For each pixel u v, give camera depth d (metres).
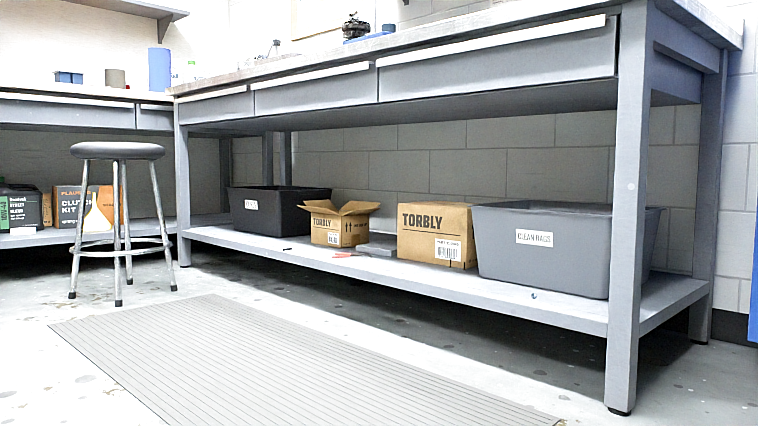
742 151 1.543
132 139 3.197
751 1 1.507
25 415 1.114
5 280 2.377
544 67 1.201
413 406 1.154
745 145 1.537
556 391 1.246
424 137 2.412
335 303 2.017
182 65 3.386
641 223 1.097
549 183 1.984
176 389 1.233
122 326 1.708
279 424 1.071
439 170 2.360
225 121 2.294
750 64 1.518
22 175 2.809
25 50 2.782
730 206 1.572
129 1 2.907
